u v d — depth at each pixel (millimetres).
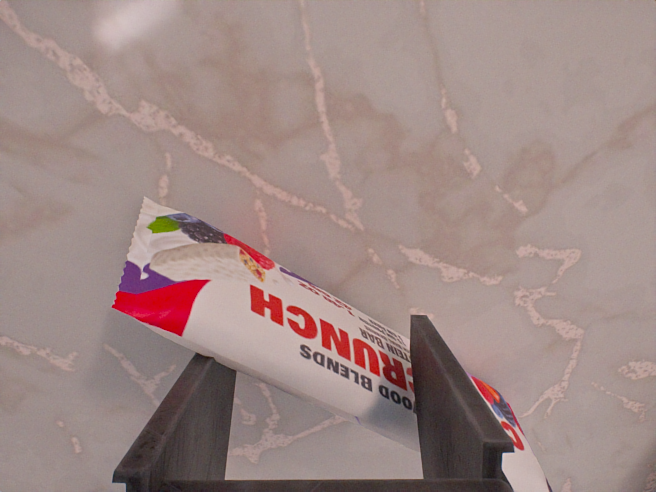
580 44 137
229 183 145
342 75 133
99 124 132
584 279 181
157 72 127
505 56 136
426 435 130
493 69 138
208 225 144
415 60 134
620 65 142
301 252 160
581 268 178
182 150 138
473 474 89
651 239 175
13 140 131
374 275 168
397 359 156
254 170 144
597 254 175
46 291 155
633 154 157
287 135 140
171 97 131
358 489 81
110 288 157
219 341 118
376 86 136
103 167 138
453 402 103
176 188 143
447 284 174
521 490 166
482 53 135
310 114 137
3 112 127
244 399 189
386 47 131
